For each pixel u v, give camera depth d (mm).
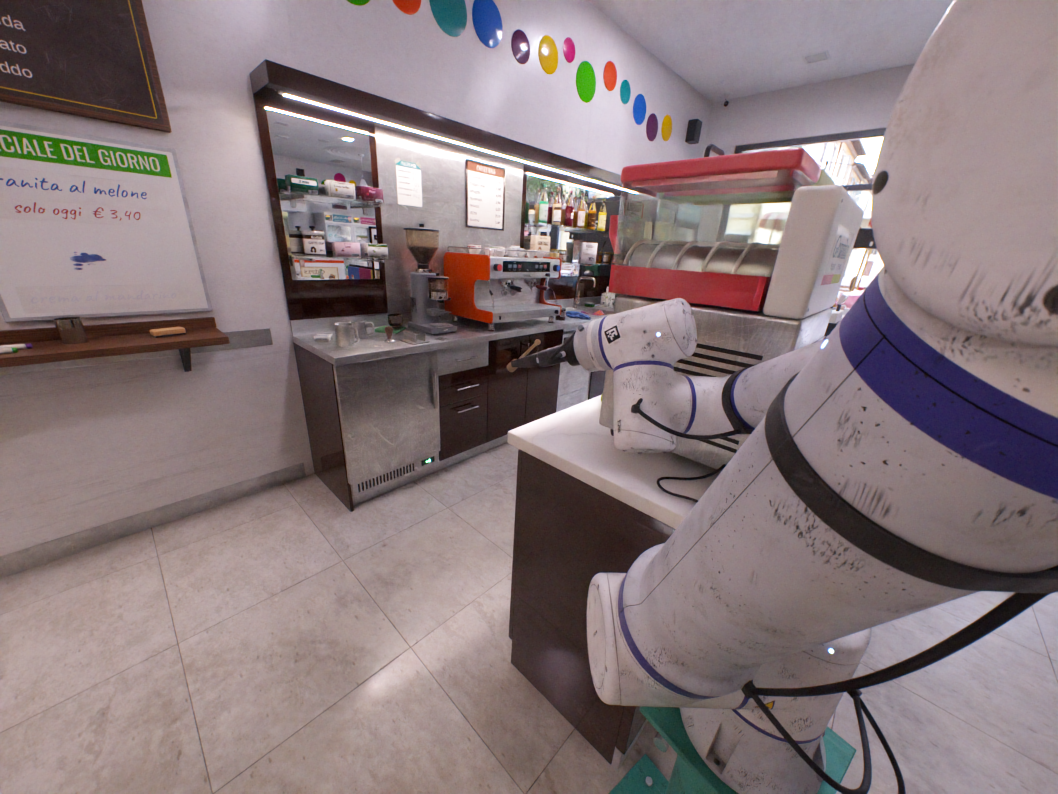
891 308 158
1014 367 123
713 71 4057
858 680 280
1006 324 111
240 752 1144
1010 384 126
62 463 1695
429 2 2226
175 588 1656
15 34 1310
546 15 2802
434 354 2241
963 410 138
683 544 338
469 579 1783
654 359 628
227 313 1962
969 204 119
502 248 2577
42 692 1263
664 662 406
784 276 756
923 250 132
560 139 3232
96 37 1428
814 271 724
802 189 709
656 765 1168
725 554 275
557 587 1148
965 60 122
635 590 450
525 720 1261
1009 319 109
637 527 899
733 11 3063
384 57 2142
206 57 1662
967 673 1488
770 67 3907
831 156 29310
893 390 156
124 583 1665
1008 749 1256
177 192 1699
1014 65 109
